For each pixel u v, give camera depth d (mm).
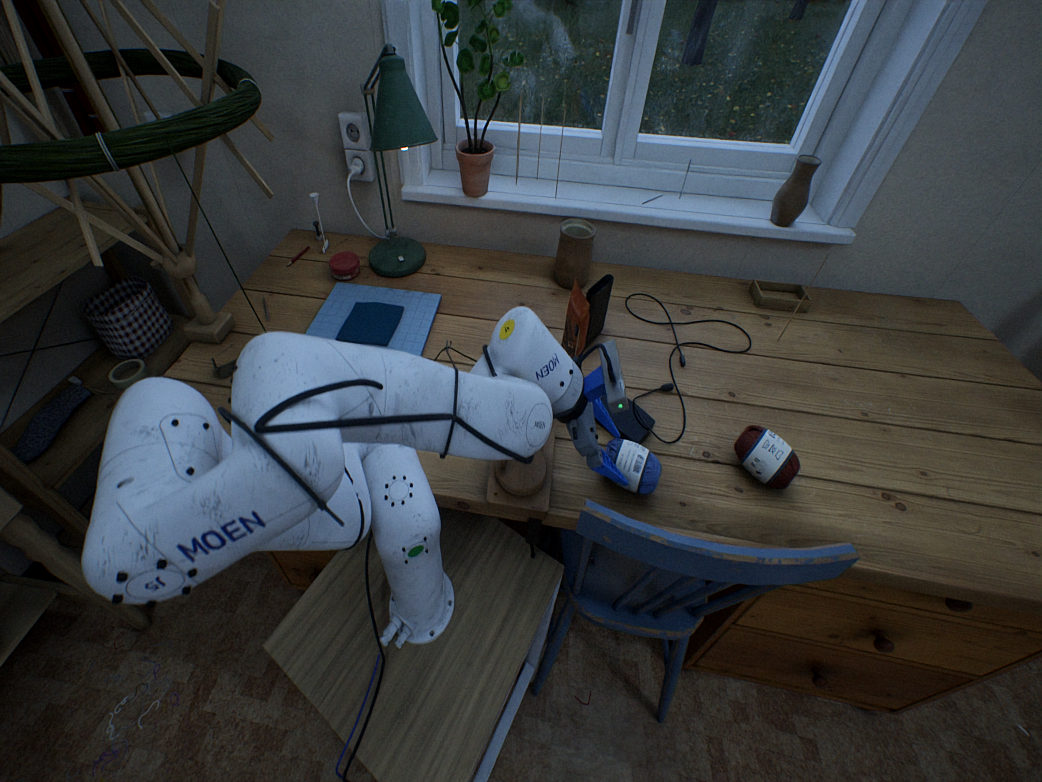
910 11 898
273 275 1158
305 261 1205
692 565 597
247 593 1396
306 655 728
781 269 1171
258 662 1271
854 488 758
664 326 1042
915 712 1221
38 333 1335
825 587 847
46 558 1028
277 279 1146
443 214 1240
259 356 341
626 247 1208
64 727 1176
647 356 972
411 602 667
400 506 547
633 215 1110
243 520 306
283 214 1326
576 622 1353
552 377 540
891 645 886
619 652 1300
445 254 1236
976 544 697
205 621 1341
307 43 1030
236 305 1072
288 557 1204
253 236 1394
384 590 799
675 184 1176
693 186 1172
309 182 1247
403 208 1249
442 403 417
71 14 1086
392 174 1192
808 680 1126
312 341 374
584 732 1173
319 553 1151
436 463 780
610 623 919
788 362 966
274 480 302
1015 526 718
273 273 1164
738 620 992
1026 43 832
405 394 412
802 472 778
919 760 1154
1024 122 906
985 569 671
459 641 746
